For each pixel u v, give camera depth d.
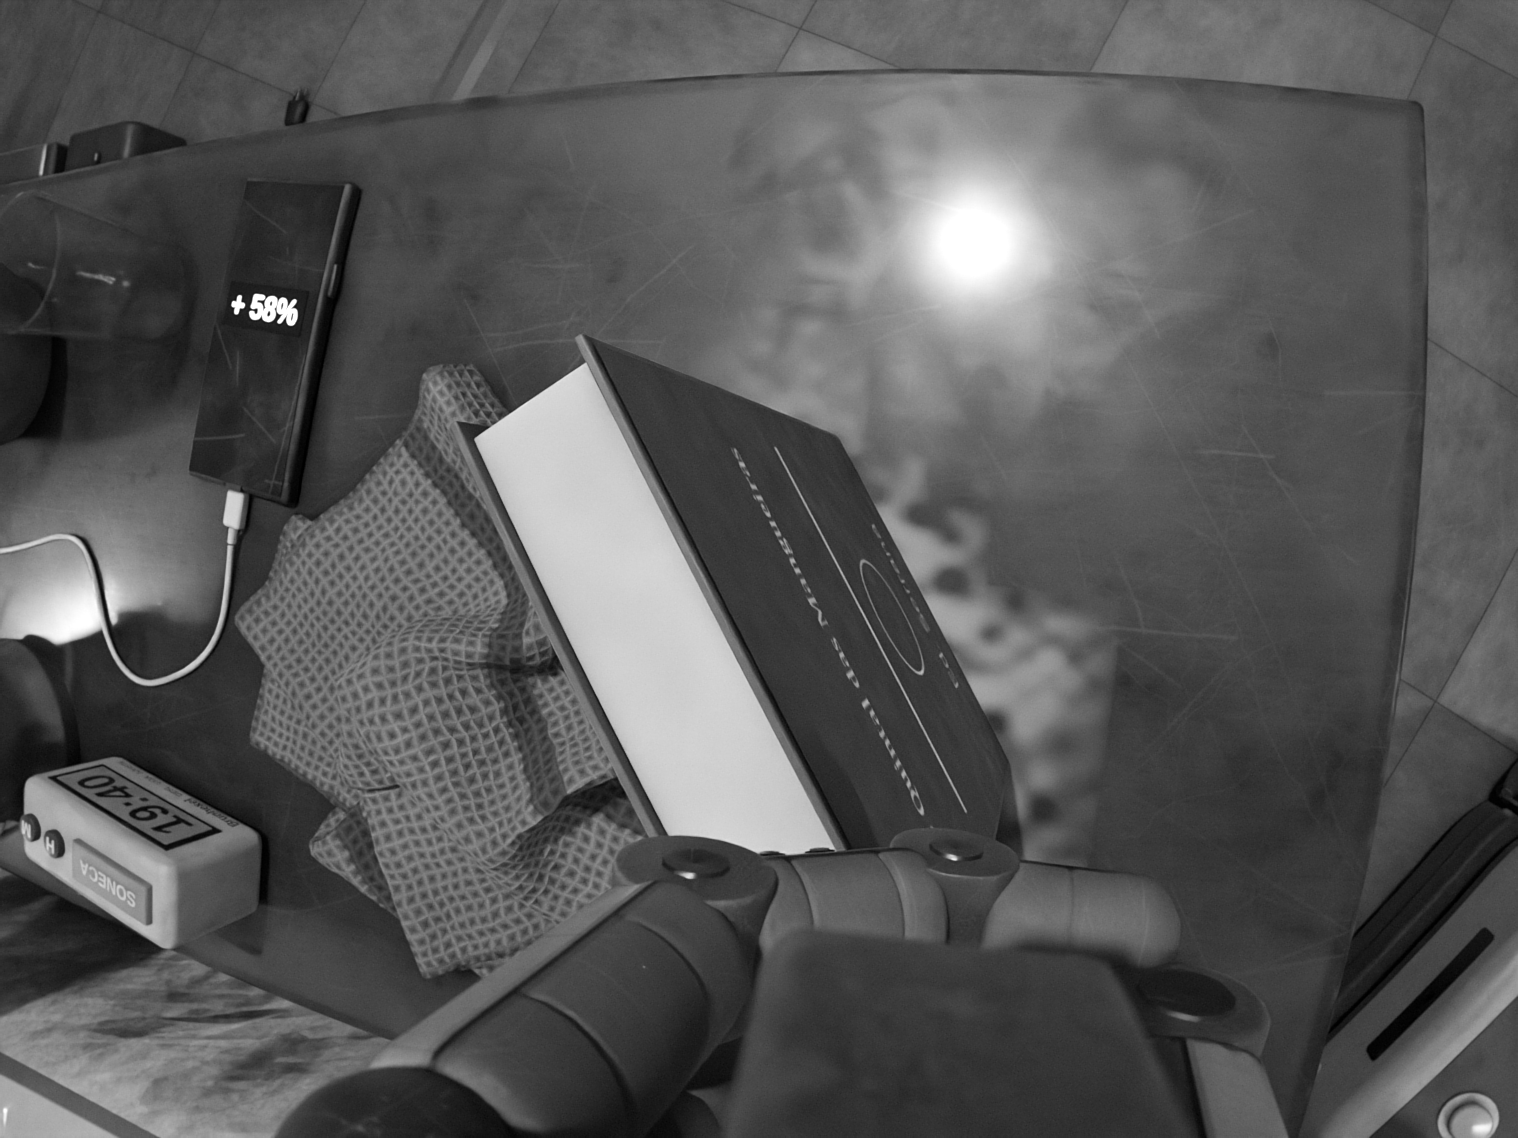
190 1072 0.410
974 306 0.357
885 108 0.363
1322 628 0.327
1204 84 0.330
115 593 0.486
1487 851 0.721
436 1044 0.063
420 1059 0.062
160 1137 0.367
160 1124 0.374
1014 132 0.350
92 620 0.493
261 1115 0.389
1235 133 0.328
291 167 0.442
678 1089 0.079
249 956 0.469
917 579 0.367
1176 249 0.336
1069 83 0.344
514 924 0.403
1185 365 0.337
